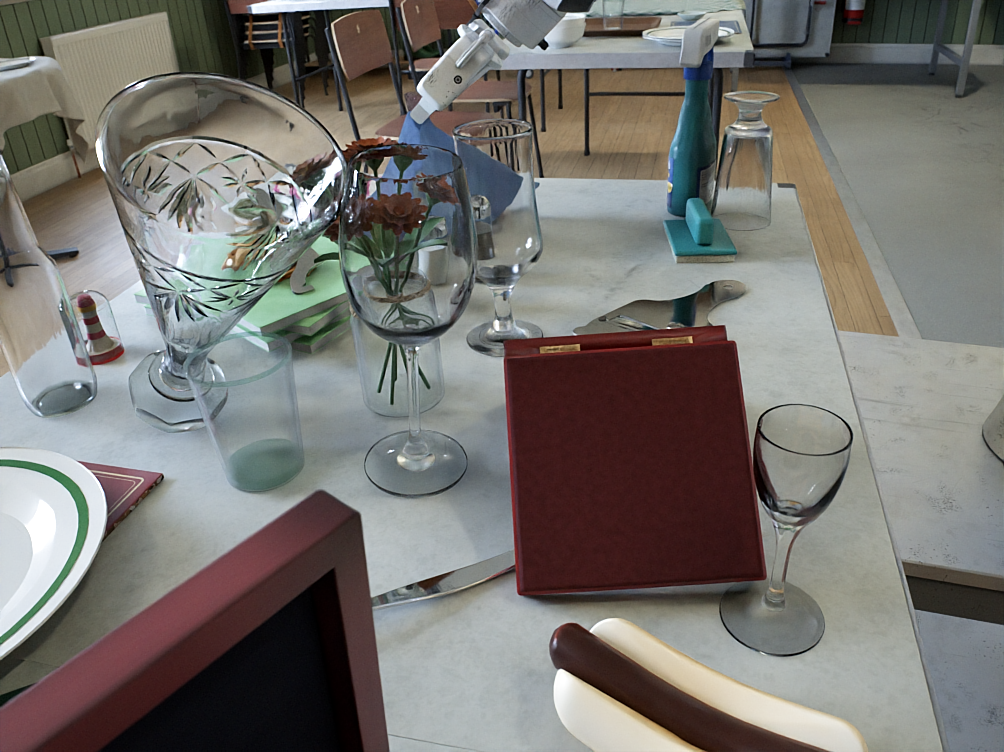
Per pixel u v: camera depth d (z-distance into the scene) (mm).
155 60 4668
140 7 4618
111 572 491
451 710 393
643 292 804
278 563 210
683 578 438
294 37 5230
